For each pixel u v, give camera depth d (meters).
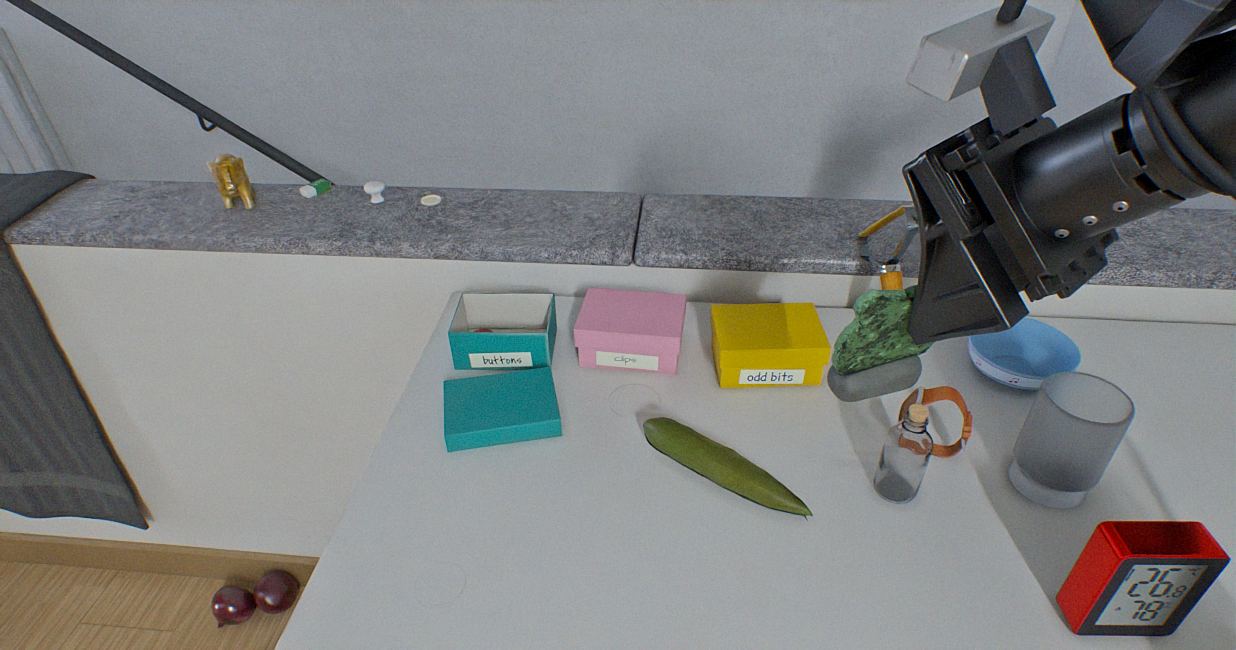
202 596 1.468
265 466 1.285
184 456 1.294
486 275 0.990
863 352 0.480
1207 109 0.297
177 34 1.969
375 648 0.575
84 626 1.422
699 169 2.034
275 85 2.024
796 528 0.656
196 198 1.087
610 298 0.857
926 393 0.697
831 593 0.603
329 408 1.179
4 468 1.335
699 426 0.763
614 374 0.833
